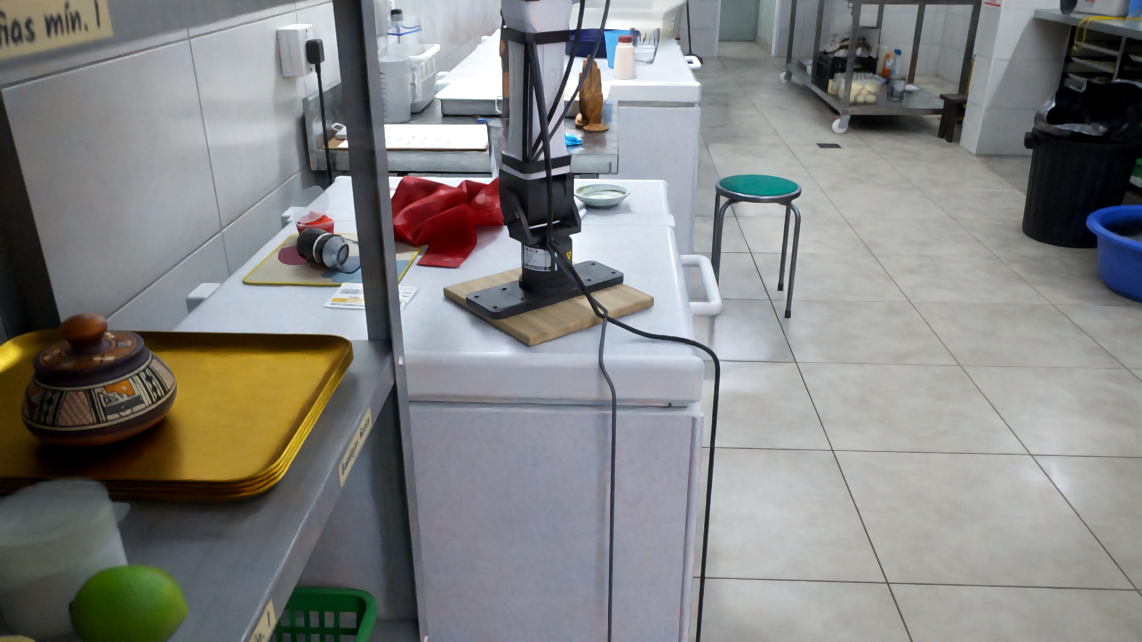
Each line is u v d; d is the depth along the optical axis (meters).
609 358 0.949
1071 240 3.810
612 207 1.460
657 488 1.007
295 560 0.590
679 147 2.357
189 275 1.250
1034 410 2.541
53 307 0.876
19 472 0.636
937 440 2.392
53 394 0.641
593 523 1.031
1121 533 2.025
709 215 4.261
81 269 0.994
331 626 1.011
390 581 1.079
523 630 1.101
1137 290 3.239
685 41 9.462
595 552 1.048
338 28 0.756
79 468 0.641
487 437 0.989
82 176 0.993
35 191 0.912
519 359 0.950
